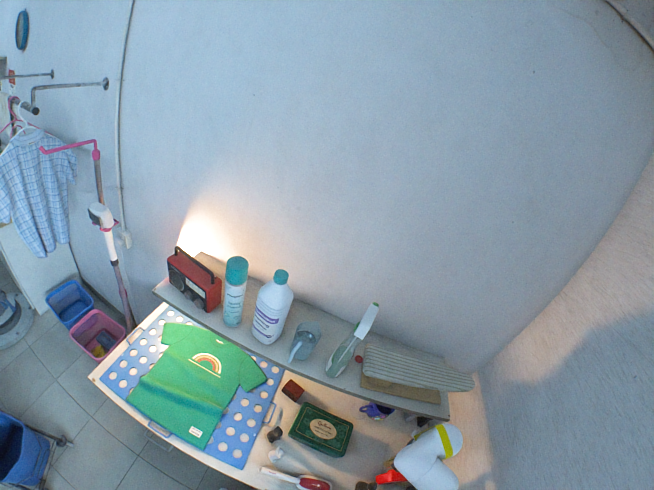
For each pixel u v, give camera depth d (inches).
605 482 7.15
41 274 40.21
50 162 22.83
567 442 12.85
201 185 28.07
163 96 23.47
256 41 19.05
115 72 22.83
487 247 23.46
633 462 6.14
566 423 14.21
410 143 20.88
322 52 18.67
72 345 41.74
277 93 21.25
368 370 22.43
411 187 22.72
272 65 20.00
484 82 16.70
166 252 35.86
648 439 6.11
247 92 21.70
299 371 23.90
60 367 35.59
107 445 29.73
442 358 31.86
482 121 18.31
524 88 15.82
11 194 17.08
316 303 32.41
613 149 14.91
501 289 25.22
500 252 23.31
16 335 31.28
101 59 22.10
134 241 37.35
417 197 23.02
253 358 36.56
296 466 24.48
